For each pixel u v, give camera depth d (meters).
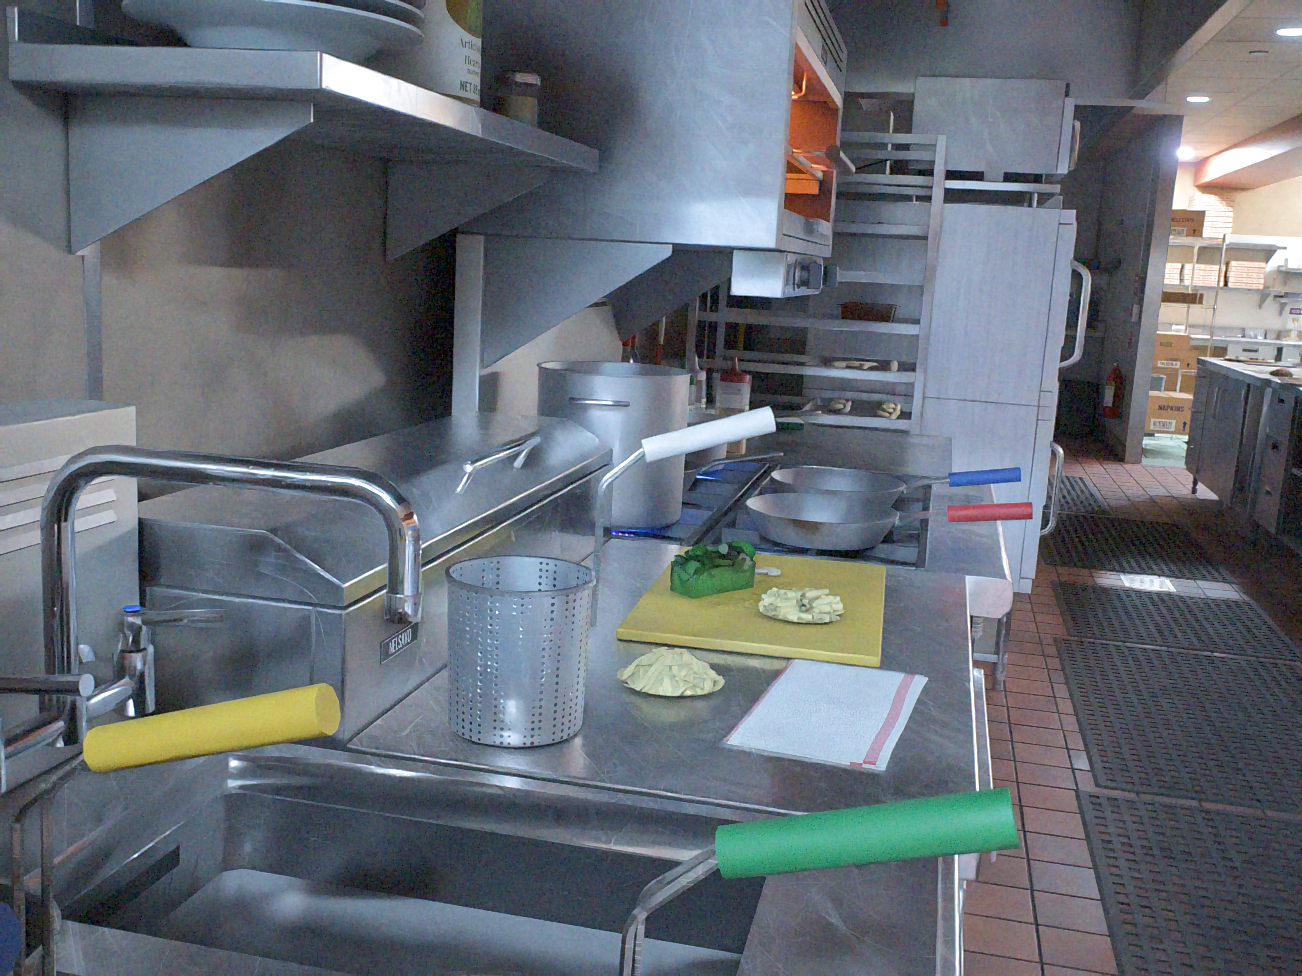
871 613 1.579
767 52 1.825
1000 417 4.048
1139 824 3.238
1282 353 12.276
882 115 4.808
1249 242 12.850
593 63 1.883
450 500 1.394
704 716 1.226
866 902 0.882
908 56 4.610
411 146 1.582
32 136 1.147
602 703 1.246
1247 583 5.999
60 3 1.166
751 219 1.869
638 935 0.557
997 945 2.610
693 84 1.856
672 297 2.808
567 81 1.896
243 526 1.109
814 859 0.513
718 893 1.013
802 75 2.370
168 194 1.175
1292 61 7.008
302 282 1.650
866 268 4.066
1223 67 7.320
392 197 1.861
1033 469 4.057
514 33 1.903
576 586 1.112
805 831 0.515
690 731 1.185
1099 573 6.033
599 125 1.897
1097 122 5.563
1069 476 8.982
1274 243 12.800
